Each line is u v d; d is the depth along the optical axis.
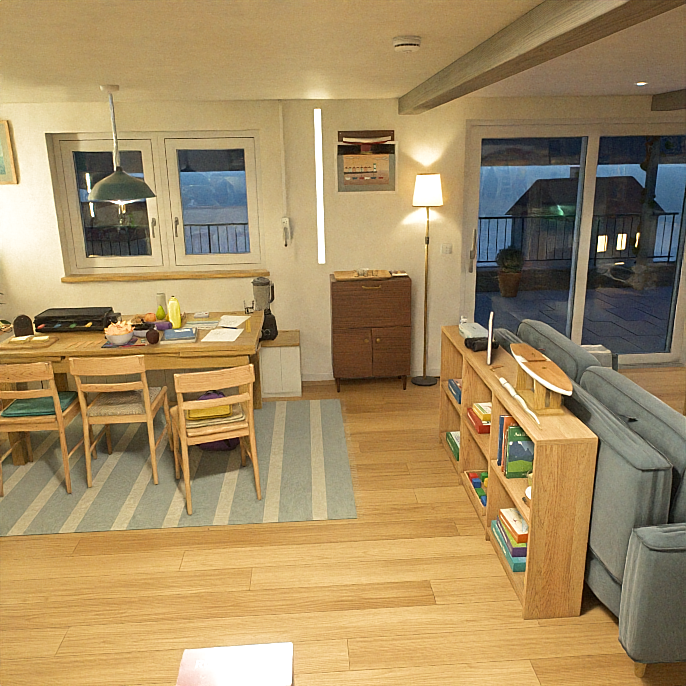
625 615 2.156
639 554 2.053
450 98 3.541
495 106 4.783
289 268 5.027
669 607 2.055
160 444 4.133
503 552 2.801
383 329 4.841
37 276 4.917
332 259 5.029
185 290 5.022
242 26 2.138
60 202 4.887
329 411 4.627
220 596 2.679
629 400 2.497
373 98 4.704
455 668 2.278
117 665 2.319
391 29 2.232
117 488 3.581
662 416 2.292
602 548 2.333
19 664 2.333
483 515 3.100
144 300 5.023
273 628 2.489
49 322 4.146
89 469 3.573
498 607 2.583
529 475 2.683
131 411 3.534
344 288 4.732
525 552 2.693
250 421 3.333
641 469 2.084
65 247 4.957
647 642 2.096
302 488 3.544
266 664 0.577
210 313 4.523
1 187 4.717
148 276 4.937
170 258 5.072
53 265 4.901
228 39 2.358
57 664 2.329
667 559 2.008
